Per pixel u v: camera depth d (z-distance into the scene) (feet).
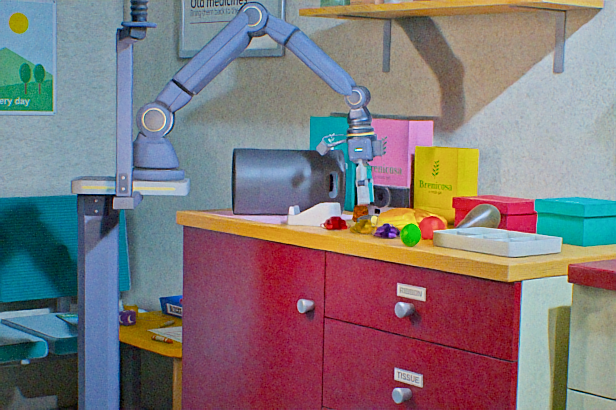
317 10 10.135
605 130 8.778
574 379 7.325
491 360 7.413
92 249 9.115
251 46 11.931
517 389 7.348
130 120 8.391
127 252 13.901
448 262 7.553
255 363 9.300
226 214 9.696
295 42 8.941
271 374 9.151
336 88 8.903
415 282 7.887
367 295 8.256
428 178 9.487
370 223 8.537
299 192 9.474
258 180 9.407
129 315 11.777
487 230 8.231
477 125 9.737
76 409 13.958
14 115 13.117
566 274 7.526
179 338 11.221
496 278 7.253
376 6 9.577
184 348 10.056
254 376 9.320
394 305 8.054
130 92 8.367
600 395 7.184
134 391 13.380
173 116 9.109
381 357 8.185
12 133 13.125
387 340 8.128
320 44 11.177
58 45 13.359
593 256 7.680
